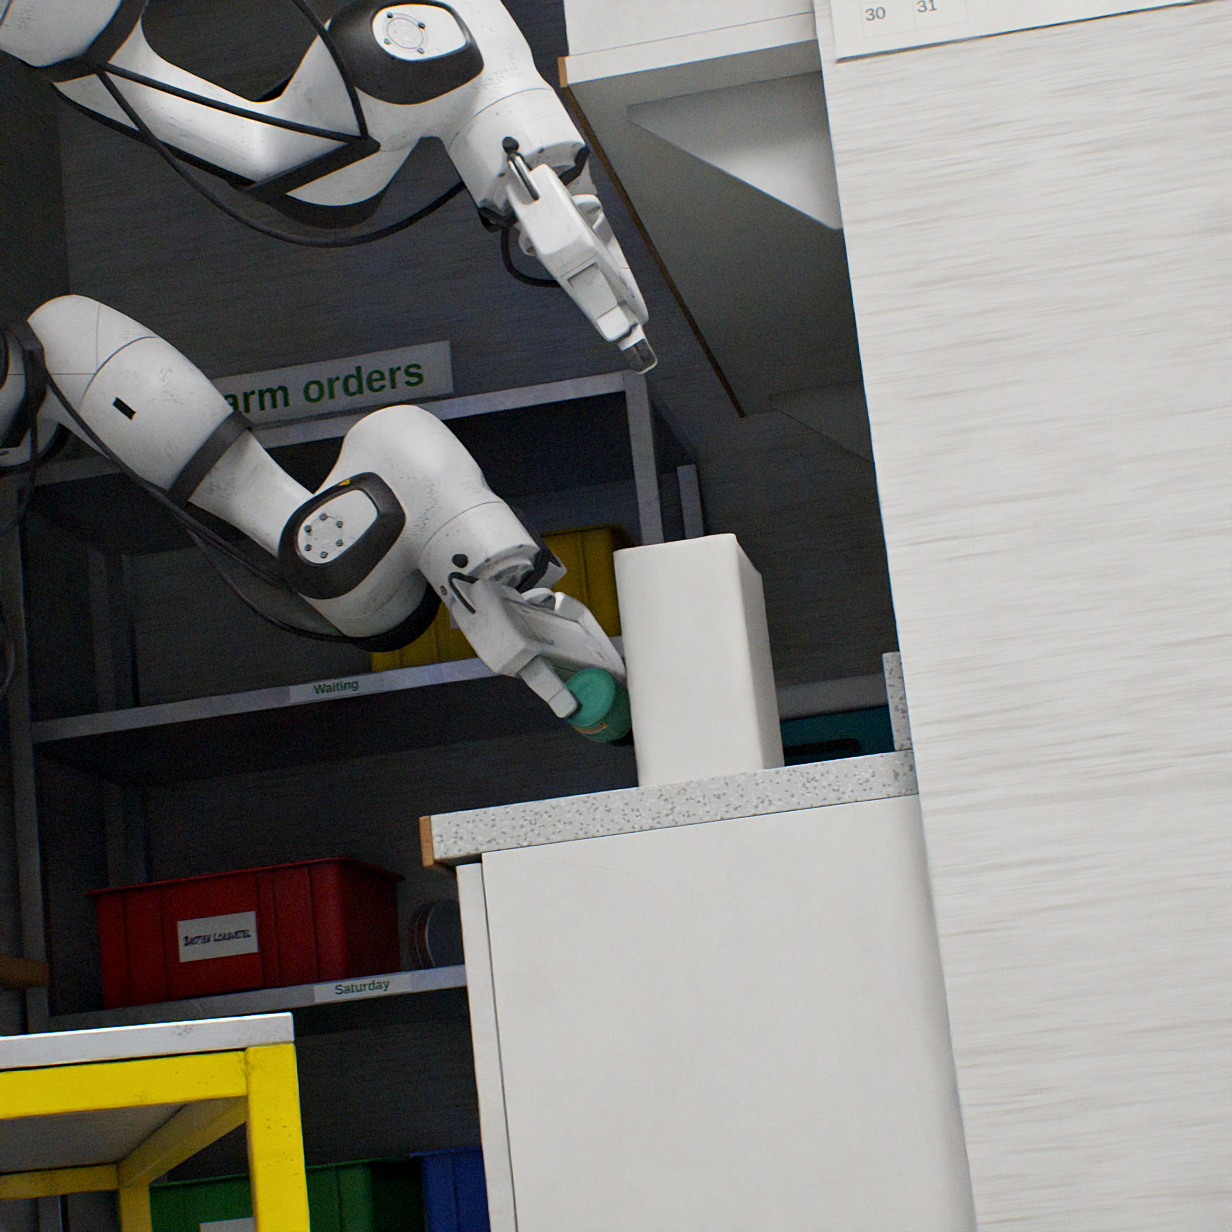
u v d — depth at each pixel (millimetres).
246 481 2331
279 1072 1416
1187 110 1888
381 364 3696
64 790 3966
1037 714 1824
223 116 1897
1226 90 1885
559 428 3764
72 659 4074
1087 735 1815
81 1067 1394
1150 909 1785
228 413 2310
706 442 4052
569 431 3783
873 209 1916
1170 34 1901
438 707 3747
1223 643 1810
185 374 2281
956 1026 1793
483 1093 1897
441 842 1935
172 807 4095
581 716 2107
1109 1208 1752
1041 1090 1775
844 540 3983
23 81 4230
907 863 1870
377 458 2206
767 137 2067
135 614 4168
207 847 4072
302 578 2187
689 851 1901
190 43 4345
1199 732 1802
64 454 4167
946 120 1919
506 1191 1880
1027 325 1879
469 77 1871
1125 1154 1757
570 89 2054
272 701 3635
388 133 1859
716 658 2039
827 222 2044
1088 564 1838
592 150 4179
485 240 4183
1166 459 1842
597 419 3742
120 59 1798
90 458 3755
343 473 2216
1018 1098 1777
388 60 1828
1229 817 1787
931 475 1870
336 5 4310
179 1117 1834
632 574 2063
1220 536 1825
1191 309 1859
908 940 1860
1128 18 1909
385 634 2266
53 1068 1391
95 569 4196
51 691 3973
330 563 2171
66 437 2432
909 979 1855
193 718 3651
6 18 1736
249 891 3658
